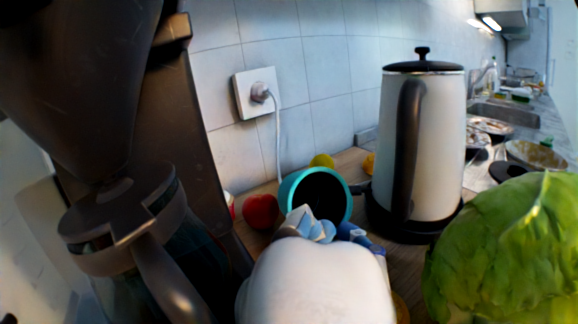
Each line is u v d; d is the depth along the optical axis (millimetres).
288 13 402
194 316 69
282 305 67
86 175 89
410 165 175
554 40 1209
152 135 188
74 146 75
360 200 366
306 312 63
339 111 543
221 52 366
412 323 160
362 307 66
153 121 185
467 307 96
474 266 97
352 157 534
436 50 718
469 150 438
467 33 872
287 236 103
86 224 81
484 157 390
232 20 356
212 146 412
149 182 117
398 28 571
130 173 142
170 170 129
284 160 504
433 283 134
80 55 58
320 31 450
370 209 304
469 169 365
